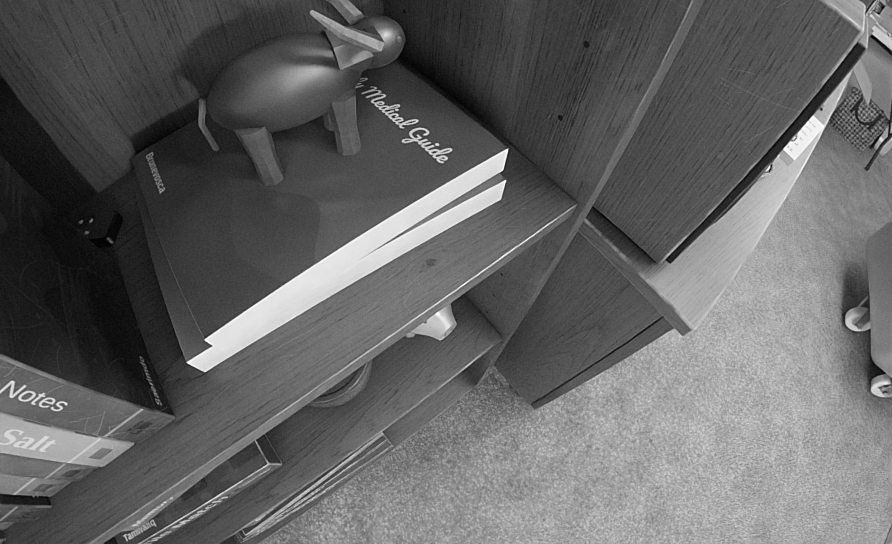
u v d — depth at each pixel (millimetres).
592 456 942
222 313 199
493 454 933
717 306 1176
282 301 220
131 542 364
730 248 411
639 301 418
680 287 380
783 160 505
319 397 489
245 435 214
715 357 1091
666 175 315
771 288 1231
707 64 227
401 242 265
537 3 226
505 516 862
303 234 226
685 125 272
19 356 101
